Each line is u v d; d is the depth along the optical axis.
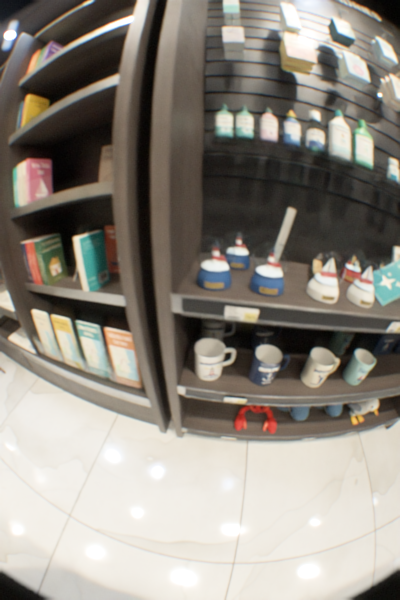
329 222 0.503
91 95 0.249
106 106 0.328
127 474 0.502
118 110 0.202
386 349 0.518
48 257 0.547
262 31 0.172
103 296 0.509
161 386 0.589
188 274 0.457
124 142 0.232
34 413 0.632
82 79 0.318
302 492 0.406
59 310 0.784
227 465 0.567
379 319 0.285
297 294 0.378
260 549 0.218
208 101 0.384
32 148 0.412
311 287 0.365
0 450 0.364
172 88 0.176
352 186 0.419
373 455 0.434
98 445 0.593
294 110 0.348
